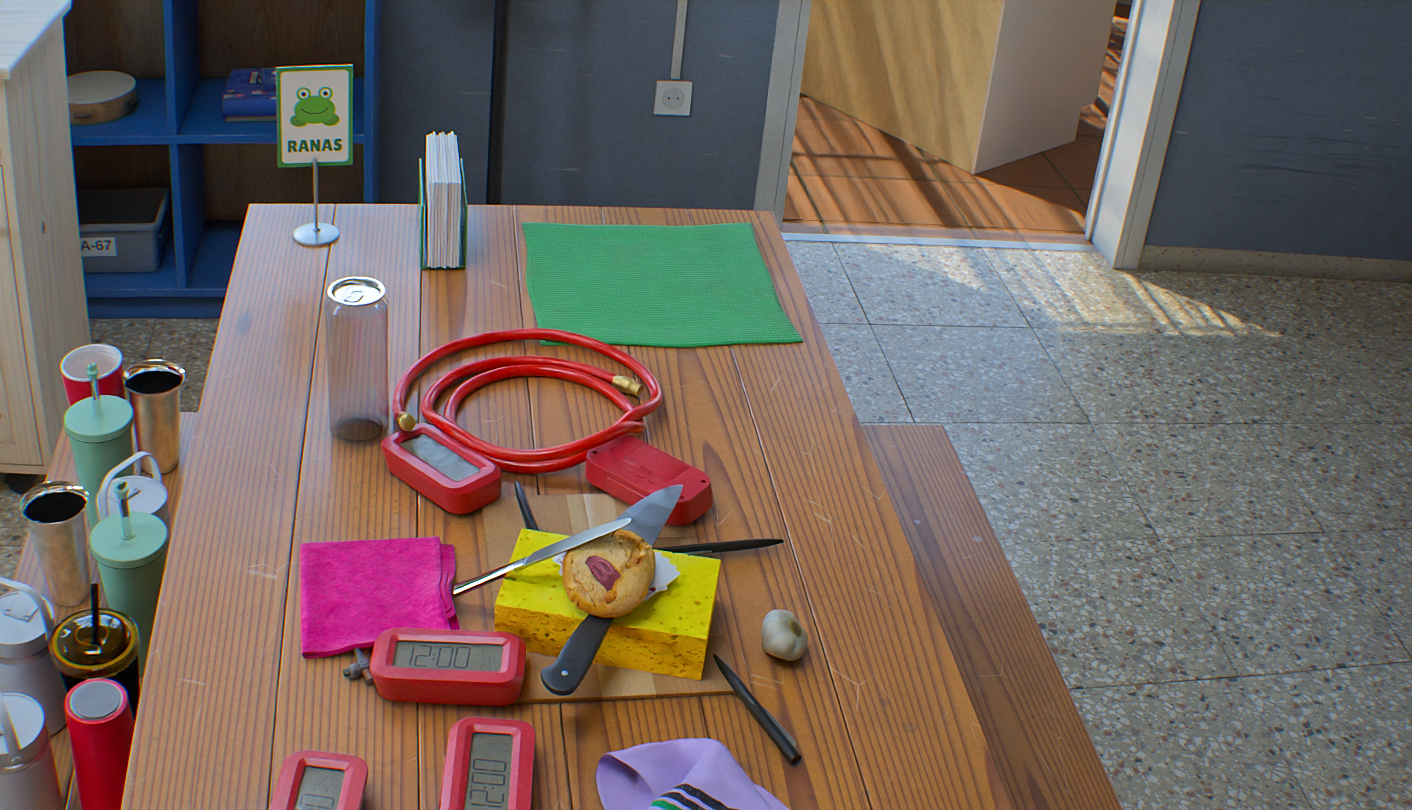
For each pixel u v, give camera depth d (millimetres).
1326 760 2389
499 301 1895
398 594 1403
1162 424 3246
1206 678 2549
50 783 1425
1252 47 3578
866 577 1508
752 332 1887
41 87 2390
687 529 1537
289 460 1573
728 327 1893
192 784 1183
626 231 2085
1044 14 4169
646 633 1331
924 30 4242
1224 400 3364
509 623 1345
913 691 1374
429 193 1886
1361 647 2652
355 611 1376
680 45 3381
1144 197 3764
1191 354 3530
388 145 3417
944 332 3486
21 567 1806
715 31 3382
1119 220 3822
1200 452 3166
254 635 1343
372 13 2878
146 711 1245
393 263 1953
